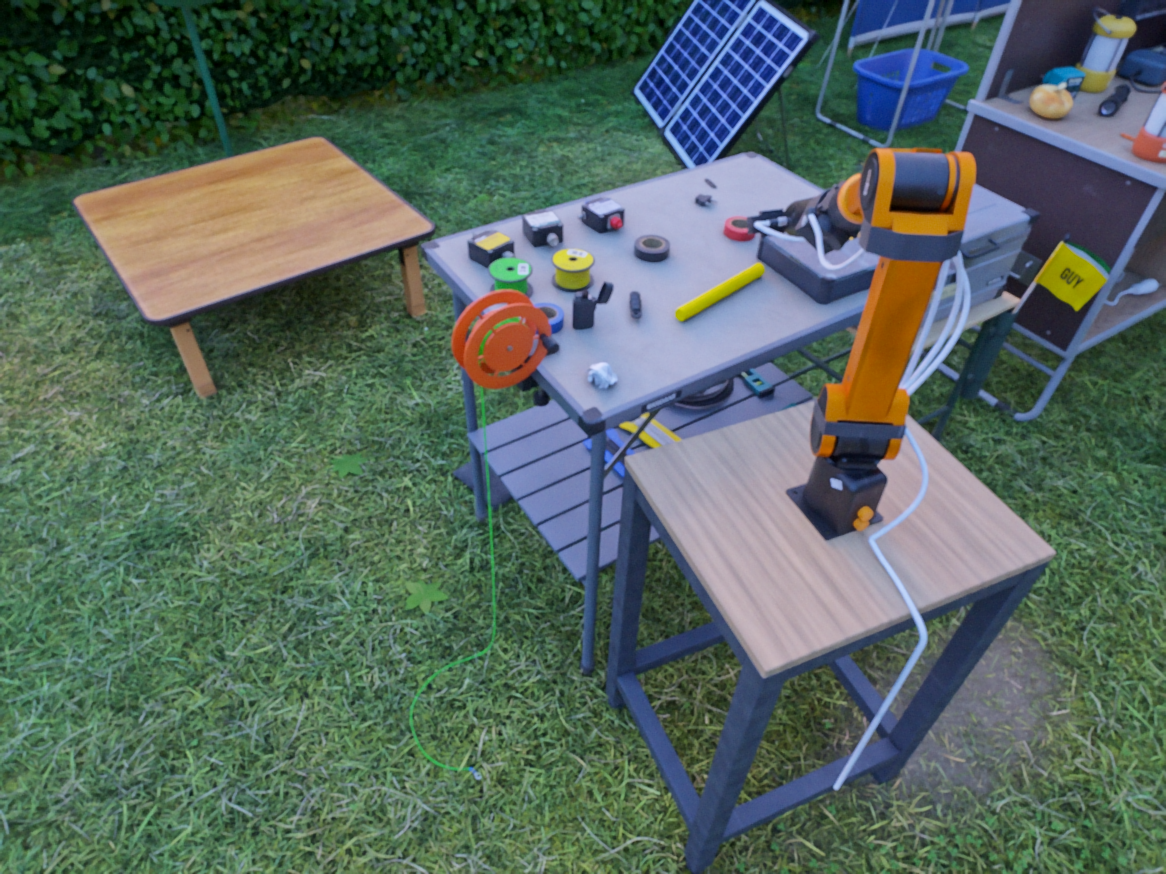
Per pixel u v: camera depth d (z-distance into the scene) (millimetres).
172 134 3175
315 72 3235
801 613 881
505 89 3808
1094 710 1509
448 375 2197
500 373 2232
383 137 3384
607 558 1388
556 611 1658
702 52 3363
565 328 1174
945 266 817
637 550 1158
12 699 1492
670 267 1305
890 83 3331
